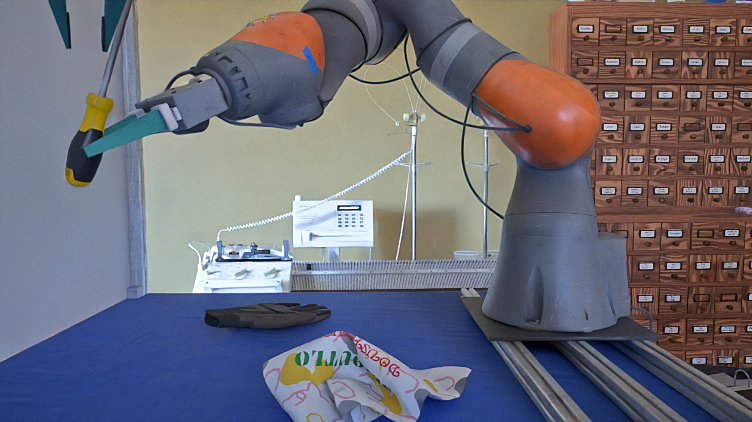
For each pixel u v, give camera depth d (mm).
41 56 953
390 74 2188
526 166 989
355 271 1705
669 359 766
